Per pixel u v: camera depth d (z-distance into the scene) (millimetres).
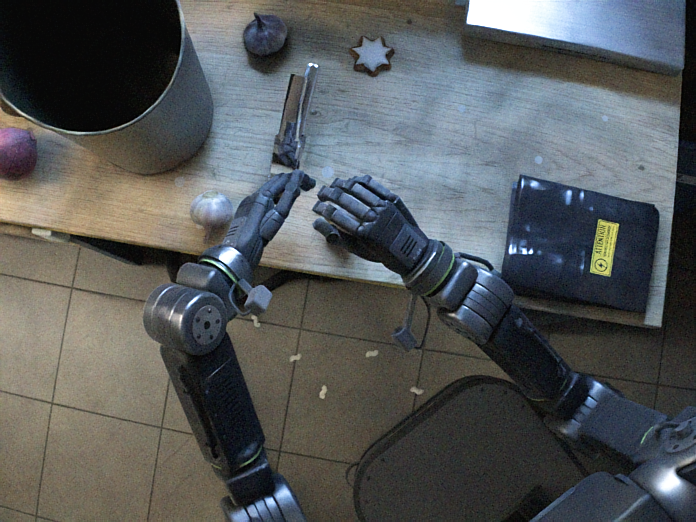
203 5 994
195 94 798
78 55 892
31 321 1834
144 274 1841
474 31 942
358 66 968
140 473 1778
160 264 1843
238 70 980
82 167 969
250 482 852
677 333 1783
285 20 987
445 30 979
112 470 1781
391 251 780
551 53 971
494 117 961
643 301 910
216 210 904
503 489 1509
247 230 818
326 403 1788
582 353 1785
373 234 765
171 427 1791
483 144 957
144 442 1788
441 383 1787
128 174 966
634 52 919
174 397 1800
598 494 704
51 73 854
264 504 864
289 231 950
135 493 1772
